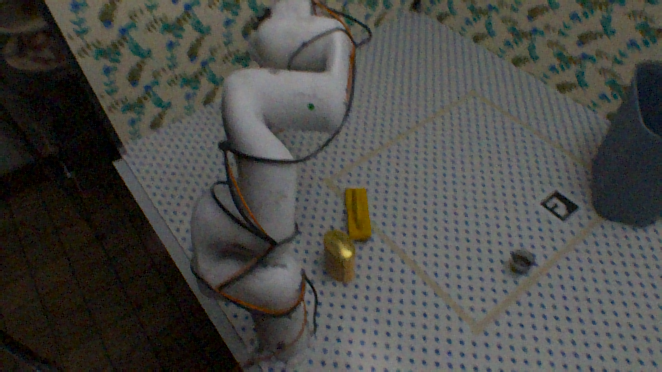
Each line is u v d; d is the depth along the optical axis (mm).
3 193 2291
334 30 667
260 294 704
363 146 1311
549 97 1431
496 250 1085
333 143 1321
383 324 975
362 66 1551
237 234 659
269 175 612
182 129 1371
